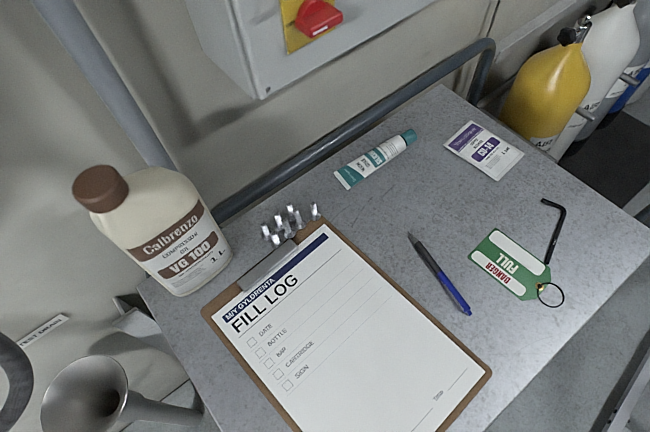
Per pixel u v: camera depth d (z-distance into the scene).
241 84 0.459
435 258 0.582
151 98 0.509
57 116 0.449
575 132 1.252
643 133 1.583
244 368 0.516
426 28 0.787
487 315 0.536
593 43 1.013
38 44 0.391
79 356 0.789
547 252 0.577
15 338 0.643
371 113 0.749
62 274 0.614
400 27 0.733
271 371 0.509
